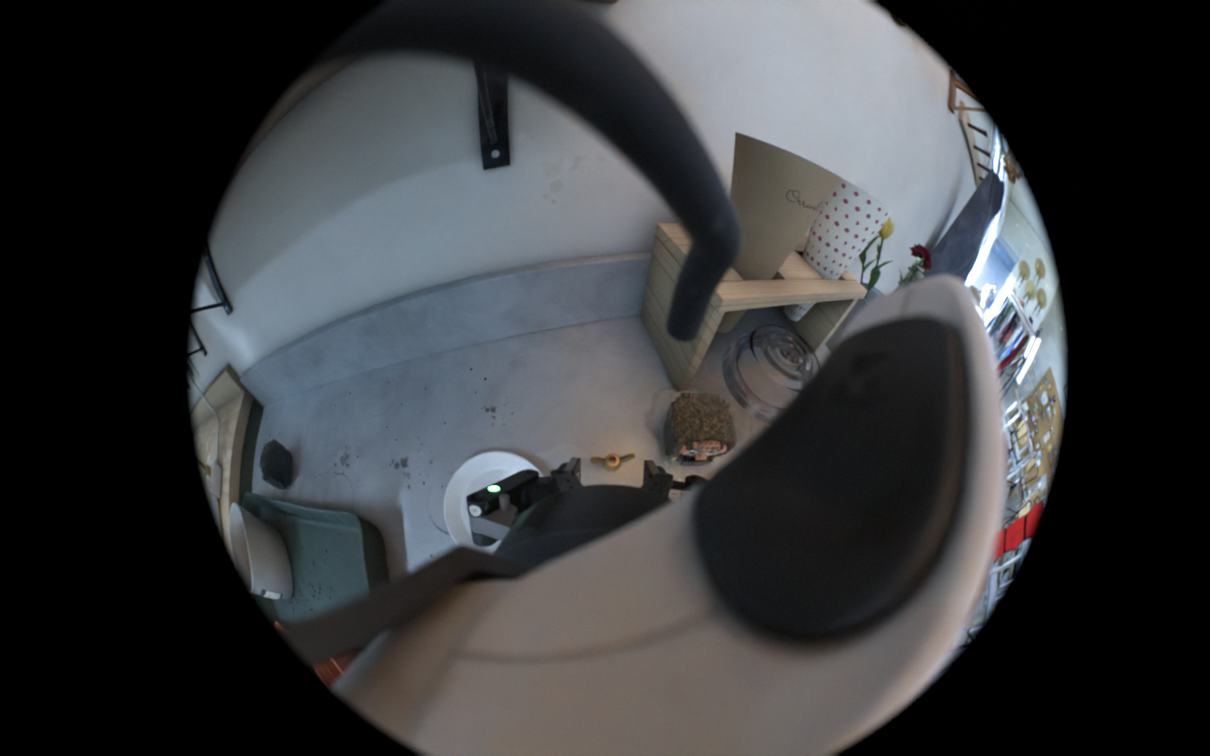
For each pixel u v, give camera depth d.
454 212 0.191
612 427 0.266
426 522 0.180
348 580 0.107
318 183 0.086
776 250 0.186
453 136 0.136
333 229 0.130
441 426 0.241
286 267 0.110
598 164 0.205
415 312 0.237
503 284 0.258
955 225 0.316
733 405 0.294
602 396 0.285
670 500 0.076
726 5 0.068
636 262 0.293
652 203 0.254
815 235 0.234
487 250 0.236
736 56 0.123
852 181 0.264
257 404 0.154
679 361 0.276
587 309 0.327
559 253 0.270
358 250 0.164
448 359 0.291
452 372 0.281
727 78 0.146
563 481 0.129
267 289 0.100
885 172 0.246
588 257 0.282
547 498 0.073
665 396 0.293
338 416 0.215
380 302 0.219
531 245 0.251
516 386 0.281
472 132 0.141
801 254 0.281
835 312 0.305
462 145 0.146
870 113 0.154
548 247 0.260
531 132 0.161
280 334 0.148
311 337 0.177
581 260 0.277
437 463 0.217
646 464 0.189
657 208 0.260
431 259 0.216
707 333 0.224
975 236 0.244
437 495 0.199
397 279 0.212
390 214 0.159
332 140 0.066
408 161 0.132
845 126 0.183
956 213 0.357
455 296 0.245
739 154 0.149
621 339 0.336
